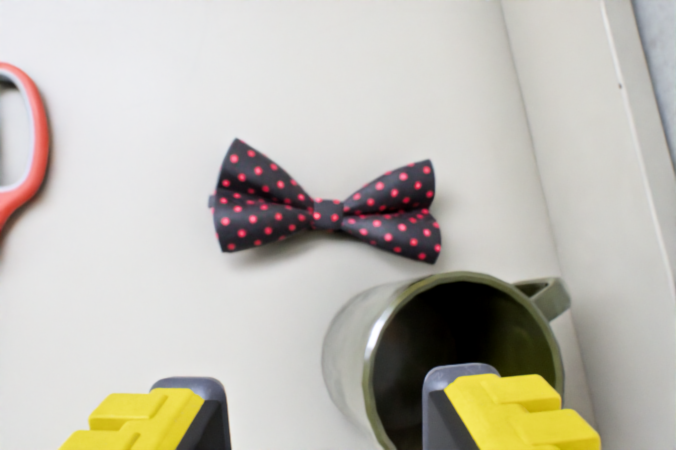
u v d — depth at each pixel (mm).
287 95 311
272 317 293
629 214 267
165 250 287
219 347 285
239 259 293
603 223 286
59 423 267
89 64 292
